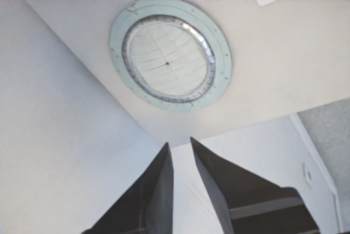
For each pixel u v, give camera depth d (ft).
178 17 0.814
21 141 0.980
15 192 0.918
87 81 1.296
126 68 1.011
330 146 4.676
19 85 1.033
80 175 1.125
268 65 0.854
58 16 0.970
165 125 1.191
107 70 1.075
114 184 1.246
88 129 1.221
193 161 1.797
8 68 1.019
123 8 0.872
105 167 1.234
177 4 0.791
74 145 1.143
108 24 0.930
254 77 0.898
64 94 1.176
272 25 0.769
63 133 1.119
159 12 0.822
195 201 1.688
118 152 1.319
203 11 0.793
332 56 0.777
